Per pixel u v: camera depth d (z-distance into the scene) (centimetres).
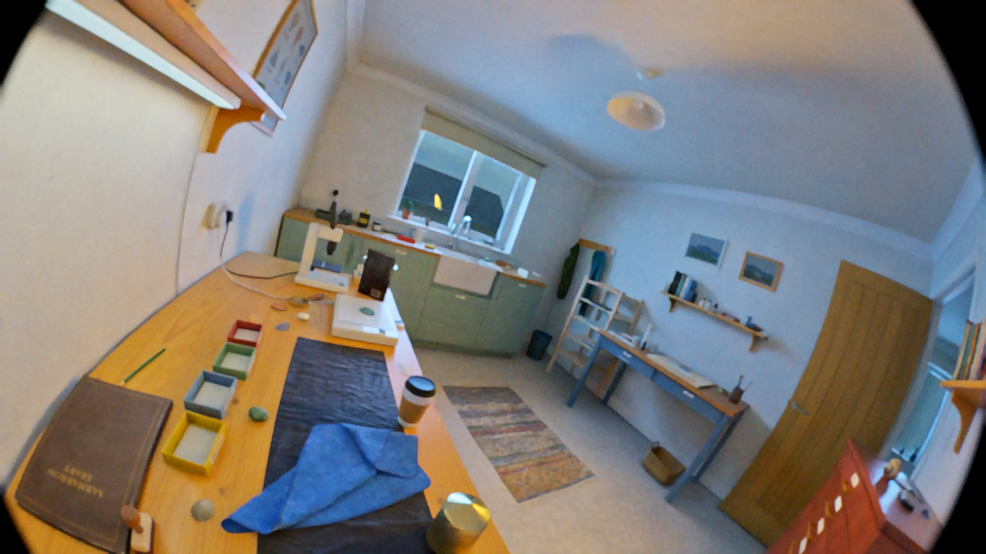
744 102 94.5
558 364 350.9
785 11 33.9
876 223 76.5
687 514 133.0
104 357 27.7
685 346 221.5
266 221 149.2
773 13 38.7
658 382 182.2
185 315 54.5
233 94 45.3
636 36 95.0
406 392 54.7
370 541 29.7
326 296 107.4
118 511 10.5
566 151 296.7
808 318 130.0
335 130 228.4
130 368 30.3
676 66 101.1
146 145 31.0
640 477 168.9
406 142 258.2
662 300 252.0
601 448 196.8
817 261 127.2
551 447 183.4
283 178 158.3
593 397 285.9
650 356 195.2
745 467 143.5
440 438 57.3
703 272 218.5
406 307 247.3
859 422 70.7
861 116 40.2
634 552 102.8
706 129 137.8
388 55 186.7
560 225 357.3
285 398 49.3
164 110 32.2
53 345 12.9
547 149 309.8
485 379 253.8
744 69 74.9
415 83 233.4
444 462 50.8
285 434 41.2
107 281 28.4
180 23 13.9
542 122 244.6
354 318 89.3
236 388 44.3
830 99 49.7
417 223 299.4
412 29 144.6
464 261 258.0
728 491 146.7
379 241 219.9
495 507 121.5
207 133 54.6
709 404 145.0
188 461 23.9
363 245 216.6
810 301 130.2
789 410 120.1
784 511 94.8
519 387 259.5
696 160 182.1
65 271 15.9
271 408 45.1
